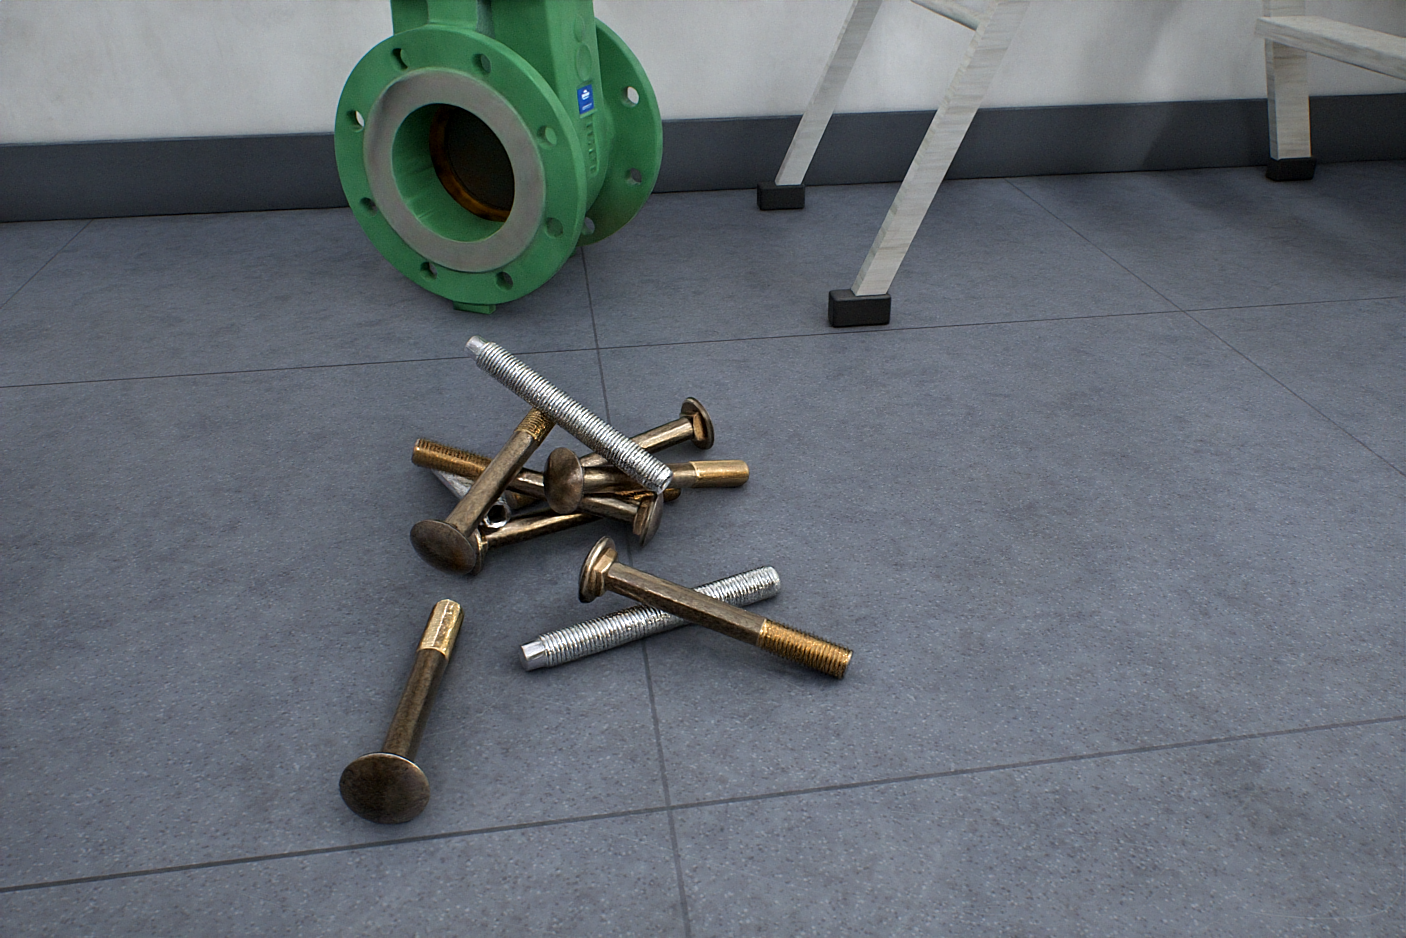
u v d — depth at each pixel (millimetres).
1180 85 1534
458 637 679
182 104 1344
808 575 735
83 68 1309
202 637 678
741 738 605
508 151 1024
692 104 1440
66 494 821
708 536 775
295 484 834
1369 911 510
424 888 520
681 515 798
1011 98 1504
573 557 752
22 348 1045
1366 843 544
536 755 594
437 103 1025
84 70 1310
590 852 538
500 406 944
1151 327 1093
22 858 534
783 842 544
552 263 1065
